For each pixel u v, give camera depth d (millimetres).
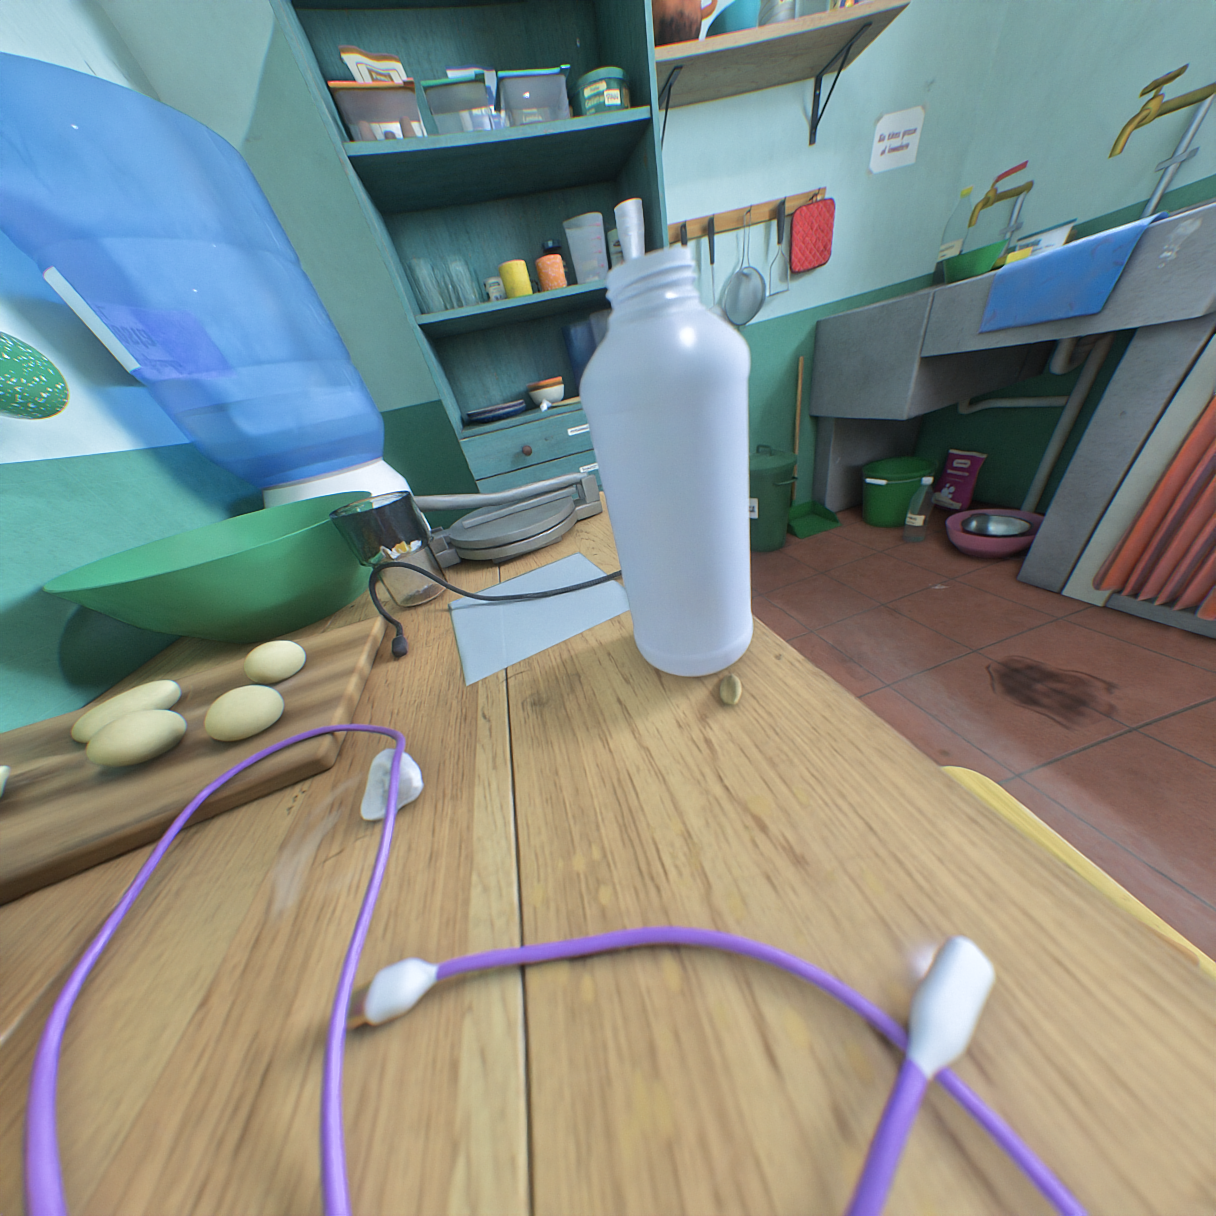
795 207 1508
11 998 194
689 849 176
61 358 541
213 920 198
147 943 197
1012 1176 107
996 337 1185
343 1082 142
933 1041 114
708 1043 129
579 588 404
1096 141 1364
